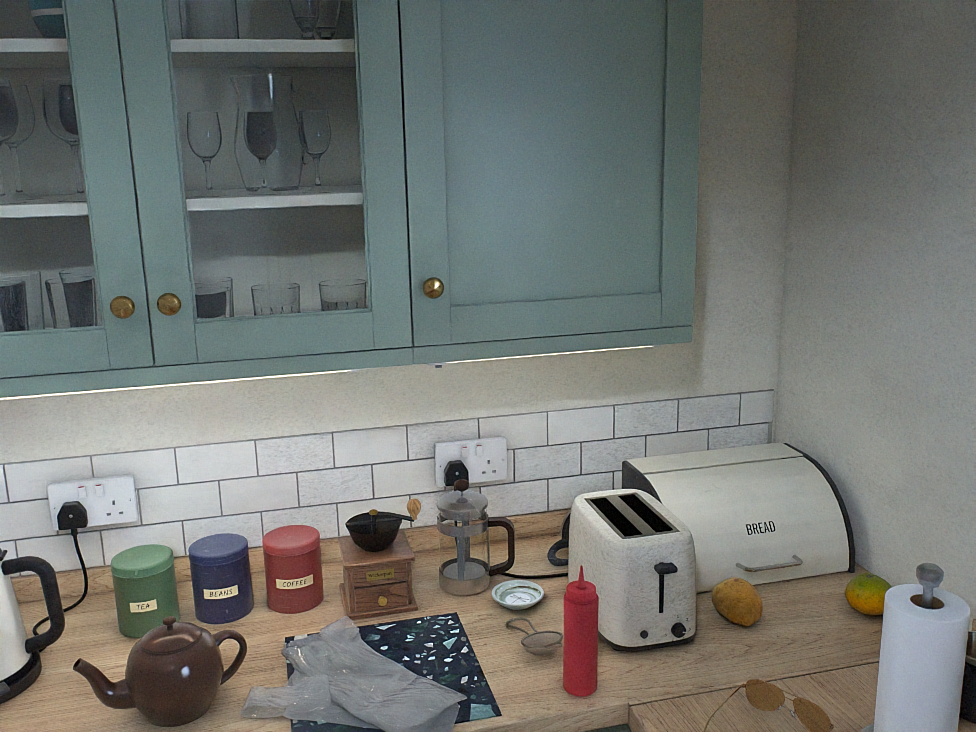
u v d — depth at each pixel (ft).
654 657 4.915
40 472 5.550
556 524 6.462
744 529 5.658
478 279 4.889
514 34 4.651
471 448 6.117
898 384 5.433
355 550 5.479
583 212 4.949
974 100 4.700
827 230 5.990
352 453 6.005
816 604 5.428
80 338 4.441
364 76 4.493
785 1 6.083
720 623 5.241
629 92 4.864
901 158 5.258
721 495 5.772
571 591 4.491
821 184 6.015
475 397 6.167
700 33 4.861
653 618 4.910
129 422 5.649
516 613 5.405
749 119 6.206
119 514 5.644
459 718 4.422
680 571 4.899
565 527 6.079
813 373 6.269
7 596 4.718
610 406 6.390
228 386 5.748
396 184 4.647
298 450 5.910
